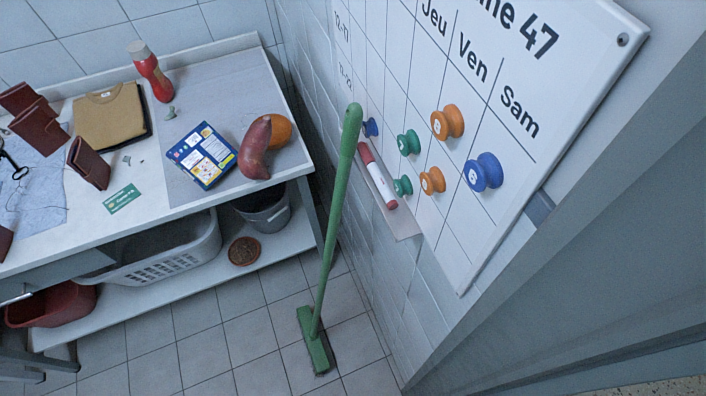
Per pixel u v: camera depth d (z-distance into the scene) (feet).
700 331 0.586
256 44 4.194
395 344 4.347
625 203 0.609
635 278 0.670
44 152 3.403
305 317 5.016
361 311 5.398
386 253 2.964
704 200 0.509
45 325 4.397
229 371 5.028
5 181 3.316
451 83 1.061
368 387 4.882
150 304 4.709
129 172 3.335
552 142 0.767
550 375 1.164
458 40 0.955
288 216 5.163
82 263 3.224
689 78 0.449
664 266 0.607
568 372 1.061
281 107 3.703
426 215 1.657
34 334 4.554
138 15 3.600
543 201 0.882
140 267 4.143
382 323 4.831
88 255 3.171
